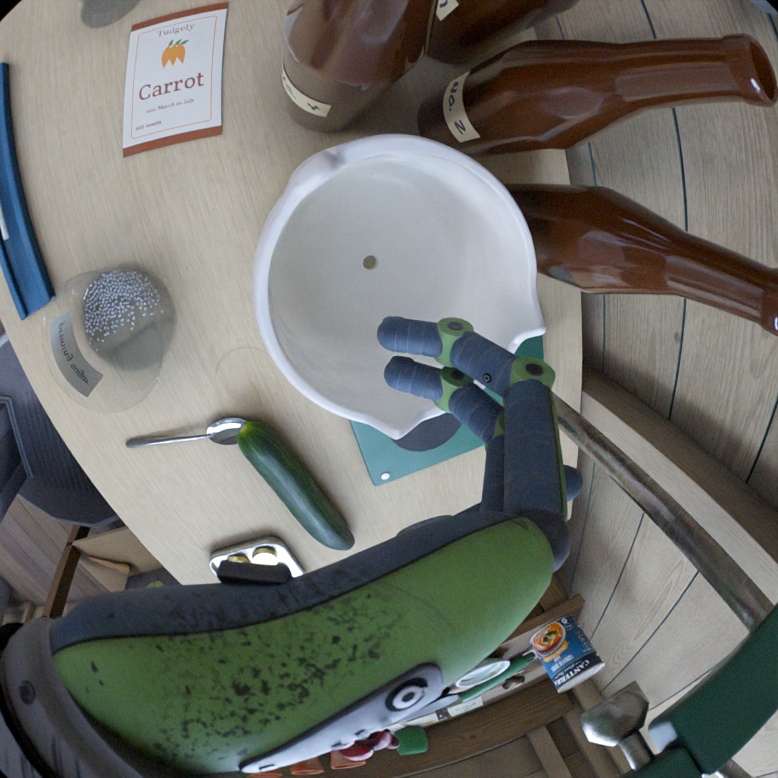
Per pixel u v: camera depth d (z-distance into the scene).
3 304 0.211
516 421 0.112
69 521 0.833
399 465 0.389
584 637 0.491
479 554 0.065
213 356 0.301
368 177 0.226
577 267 0.351
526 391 0.120
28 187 0.177
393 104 0.242
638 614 0.475
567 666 0.452
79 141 0.180
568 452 0.474
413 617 0.056
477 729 0.698
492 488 0.119
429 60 0.228
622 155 0.274
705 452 0.295
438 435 0.382
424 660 0.054
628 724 0.102
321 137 0.244
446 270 0.272
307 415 0.350
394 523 0.446
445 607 0.058
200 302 0.278
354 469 0.392
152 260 0.250
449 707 0.649
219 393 0.317
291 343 0.225
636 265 0.327
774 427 0.206
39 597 1.238
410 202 0.242
